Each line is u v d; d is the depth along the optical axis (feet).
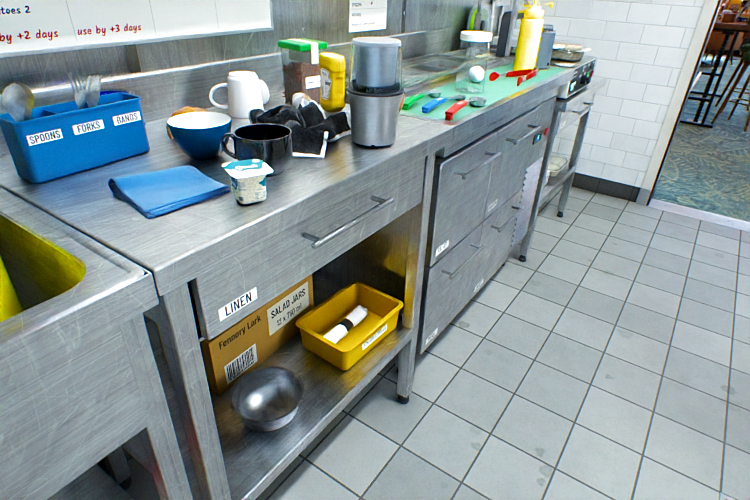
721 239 8.645
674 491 4.381
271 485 4.293
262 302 2.613
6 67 2.761
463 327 6.274
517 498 4.269
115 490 3.518
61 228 2.108
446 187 4.175
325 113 3.630
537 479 4.436
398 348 4.438
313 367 4.112
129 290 1.798
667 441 4.849
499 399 5.245
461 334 6.152
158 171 2.562
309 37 4.638
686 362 5.853
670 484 4.440
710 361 5.883
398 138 3.382
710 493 4.376
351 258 4.963
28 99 2.329
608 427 4.973
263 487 3.238
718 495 4.362
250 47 4.109
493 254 6.058
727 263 7.923
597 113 9.657
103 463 4.236
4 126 2.395
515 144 4.967
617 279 7.391
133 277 1.809
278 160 2.614
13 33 2.709
